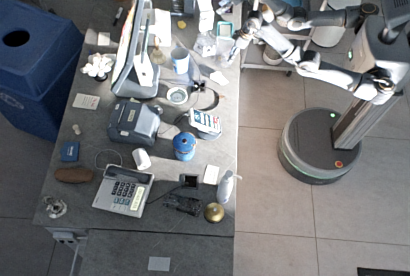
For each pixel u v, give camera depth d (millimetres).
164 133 1757
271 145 2805
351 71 1672
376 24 1747
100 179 1629
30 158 2617
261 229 2504
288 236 2496
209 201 1619
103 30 2016
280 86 3066
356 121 2217
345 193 2670
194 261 1500
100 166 1657
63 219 1540
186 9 2058
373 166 2787
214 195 1633
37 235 2385
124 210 1523
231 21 2118
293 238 2493
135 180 1607
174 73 1923
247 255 2419
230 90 1900
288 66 2974
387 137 2912
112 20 2053
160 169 1671
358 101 2205
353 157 2514
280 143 2638
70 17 3231
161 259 1494
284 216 2557
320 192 2659
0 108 2431
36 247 2352
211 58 1986
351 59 1853
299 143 2533
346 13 1872
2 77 1999
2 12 2120
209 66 1961
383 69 1672
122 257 1488
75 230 1583
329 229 2541
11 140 2668
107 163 1666
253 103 2969
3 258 2310
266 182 2662
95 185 1615
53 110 2228
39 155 2631
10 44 2385
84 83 1852
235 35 1673
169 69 1932
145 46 1564
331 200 2638
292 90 3056
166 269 1478
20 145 2656
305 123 2611
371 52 1674
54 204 1558
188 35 2047
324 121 2630
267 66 2940
